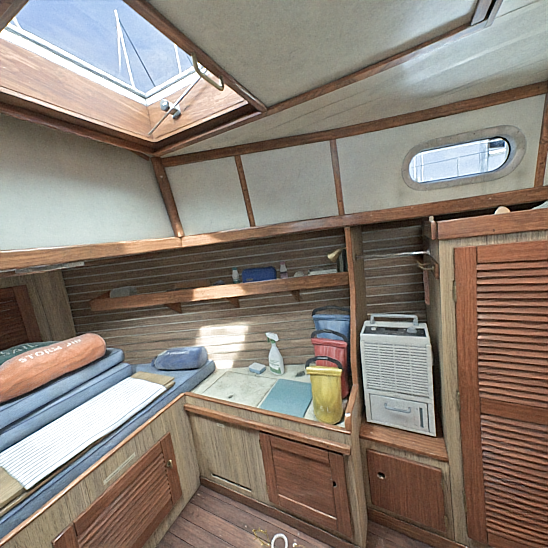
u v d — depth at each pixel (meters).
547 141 1.011
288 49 0.565
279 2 0.454
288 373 1.589
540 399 0.851
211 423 1.383
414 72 0.829
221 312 1.767
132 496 1.147
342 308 1.458
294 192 1.210
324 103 0.937
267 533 1.241
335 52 0.595
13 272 1.103
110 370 1.525
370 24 0.531
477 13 0.535
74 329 1.857
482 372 0.914
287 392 1.385
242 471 1.345
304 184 1.196
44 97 0.695
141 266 1.774
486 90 0.972
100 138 0.861
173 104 0.891
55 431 1.141
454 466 1.026
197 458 1.497
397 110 1.025
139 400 1.276
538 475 0.896
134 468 1.152
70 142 0.904
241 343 1.755
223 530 1.279
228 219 1.269
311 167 1.171
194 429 1.459
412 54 0.627
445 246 0.893
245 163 1.184
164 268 1.766
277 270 1.713
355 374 1.203
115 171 1.036
